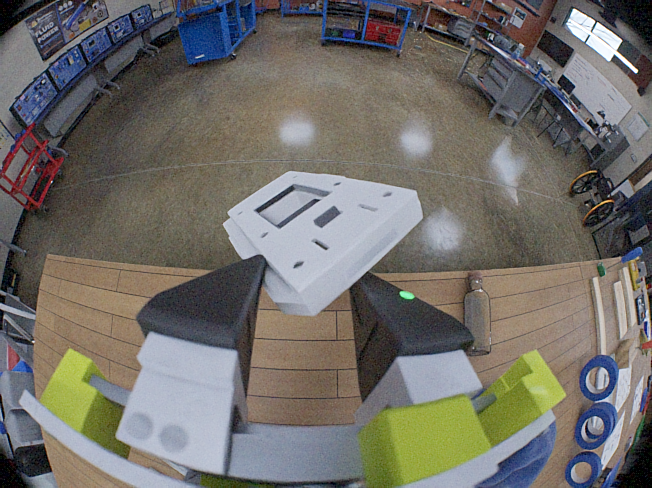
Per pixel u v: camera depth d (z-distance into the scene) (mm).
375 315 68
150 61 2654
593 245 1568
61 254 1129
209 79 2109
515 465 112
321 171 1550
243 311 54
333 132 1730
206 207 1386
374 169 1593
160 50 2917
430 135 1838
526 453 114
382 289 82
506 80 1664
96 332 256
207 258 1251
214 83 2058
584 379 228
